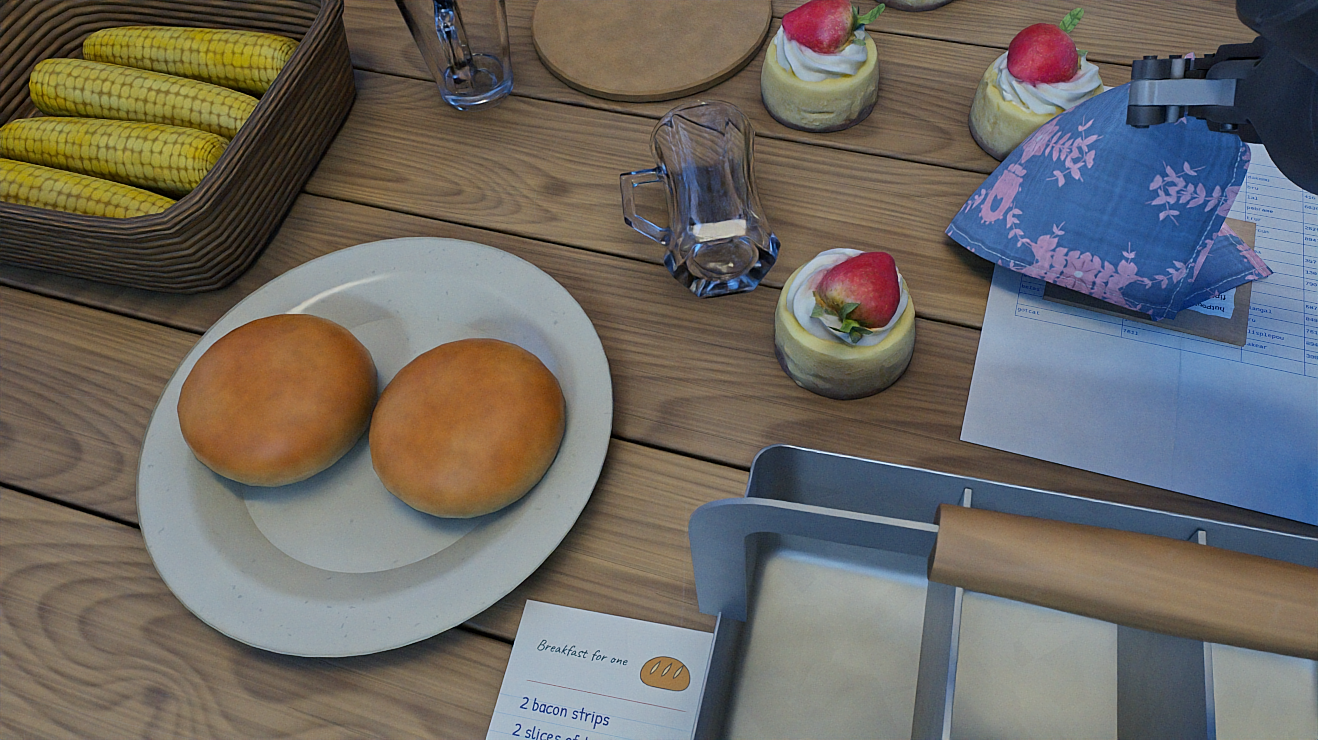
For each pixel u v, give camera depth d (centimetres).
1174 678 37.3
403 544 50.9
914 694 44.8
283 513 52.4
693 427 53.8
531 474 49.1
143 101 66.0
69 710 47.8
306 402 50.4
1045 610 46.4
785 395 54.5
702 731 36.6
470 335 58.0
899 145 64.4
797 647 46.4
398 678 47.4
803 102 63.7
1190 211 49.0
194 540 50.2
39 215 55.6
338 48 66.2
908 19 71.3
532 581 49.6
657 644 47.1
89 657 49.2
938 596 42.1
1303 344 53.6
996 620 46.4
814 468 41.3
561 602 48.9
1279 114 32.7
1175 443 50.9
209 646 49.1
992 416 52.7
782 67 63.6
